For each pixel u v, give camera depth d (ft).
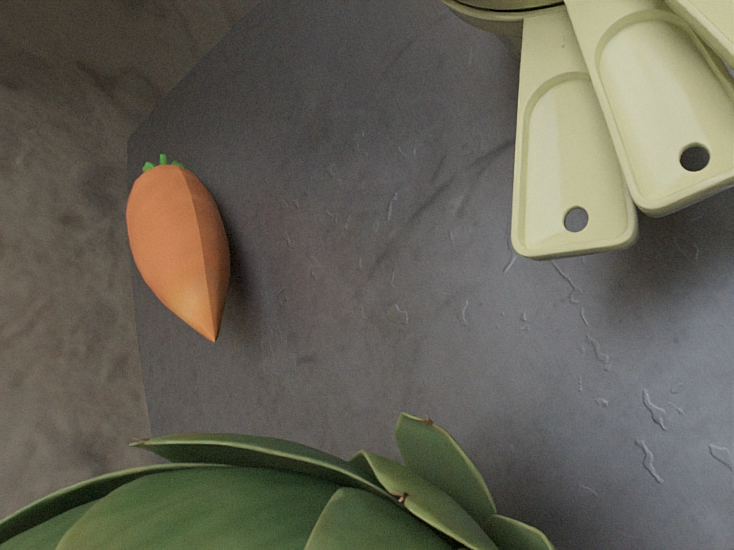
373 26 0.705
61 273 0.695
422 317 0.554
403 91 0.649
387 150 0.630
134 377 0.733
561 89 0.369
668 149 0.299
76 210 0.773
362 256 0.600
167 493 0.170
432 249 0.572
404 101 0.644
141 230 0.554
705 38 0.275
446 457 0.323
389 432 0.532
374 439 0.535
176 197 0.594
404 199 0.602
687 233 0.494
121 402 0.689
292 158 0.685
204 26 1.468
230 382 0.622
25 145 0.732
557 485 0.468
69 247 0.729
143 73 1.102
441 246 0.570
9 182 0.679
